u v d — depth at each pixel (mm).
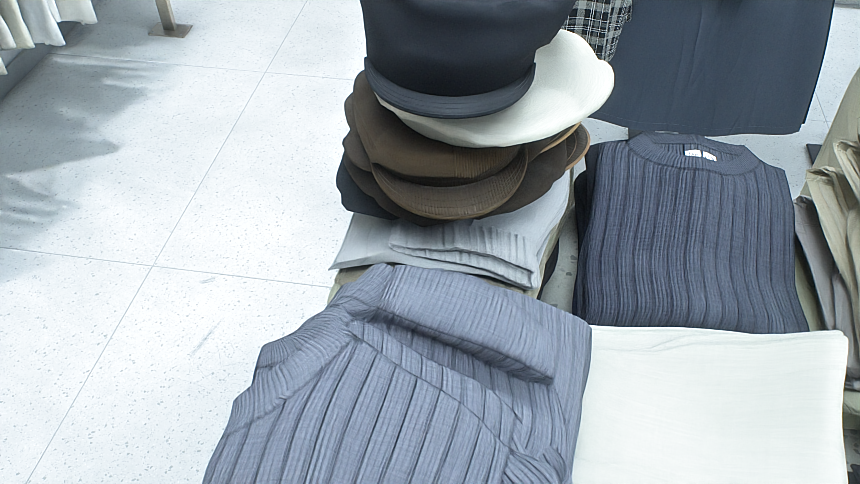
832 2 1464
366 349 534
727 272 837
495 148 721
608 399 686
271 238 1690
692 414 676
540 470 496
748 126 1695
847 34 2330
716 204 870
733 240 861
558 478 496
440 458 490
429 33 650
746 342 699
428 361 545
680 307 795
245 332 1498
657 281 827
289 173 1854
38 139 1956
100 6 2474
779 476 615
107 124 2003
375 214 809
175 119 2018
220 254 1654
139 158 1898
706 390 686
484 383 556
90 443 1322
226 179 1838
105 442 1323
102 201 1781
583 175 1023
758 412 661
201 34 2342
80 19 1526
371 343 544
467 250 781
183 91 2114
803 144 1931
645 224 875
